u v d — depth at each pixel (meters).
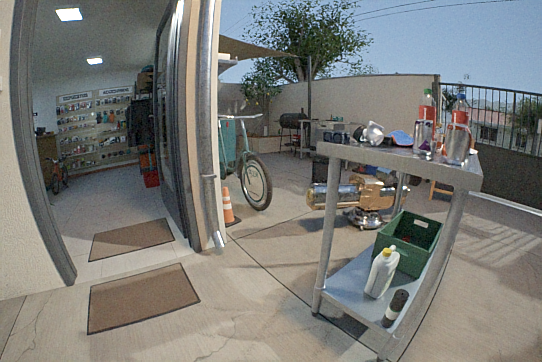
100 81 3.309
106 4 1.187
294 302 0.997
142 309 0.821
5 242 0.502
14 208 0.545
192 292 1.017
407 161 0.440
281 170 3.720
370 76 3.645
